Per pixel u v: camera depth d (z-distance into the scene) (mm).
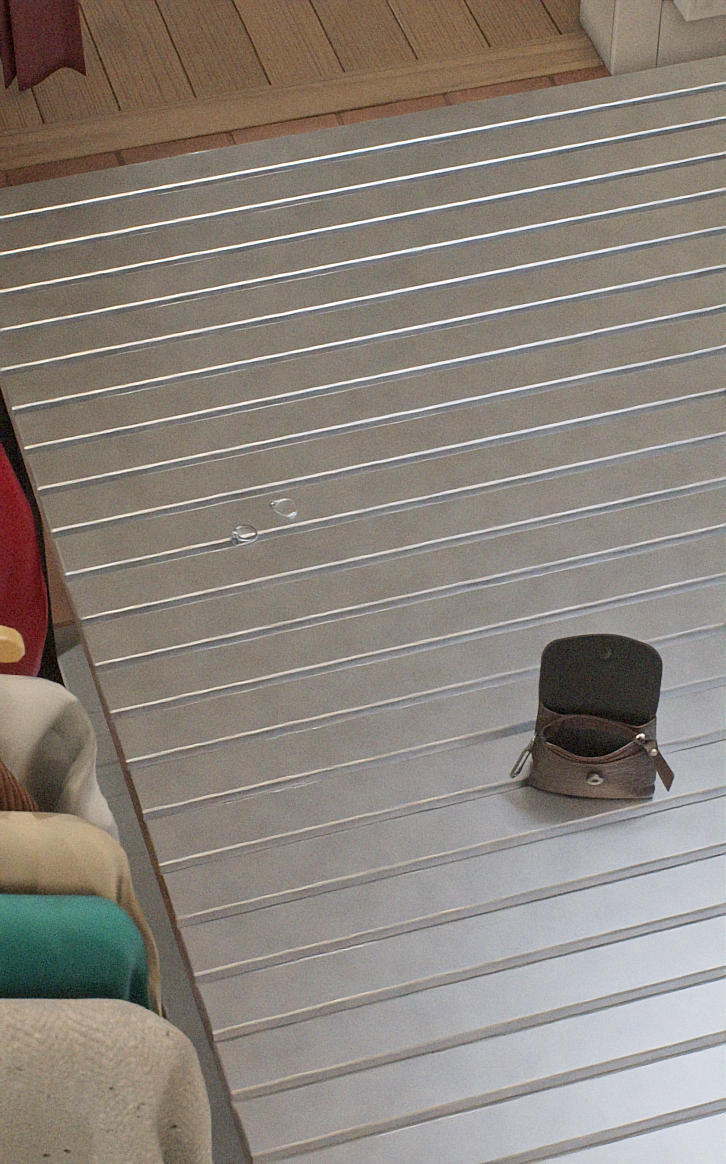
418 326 2458
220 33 4182
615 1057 1923
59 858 1334
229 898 2017
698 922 2004
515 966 1991
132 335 2447
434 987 1978
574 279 2503
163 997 2677
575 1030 1939
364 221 2560
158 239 2540
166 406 2383
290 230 2550
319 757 2111
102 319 2462
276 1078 1910
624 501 2307
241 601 2224
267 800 2081
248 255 2524
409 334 2460
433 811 2075
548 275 2507
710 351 2439
